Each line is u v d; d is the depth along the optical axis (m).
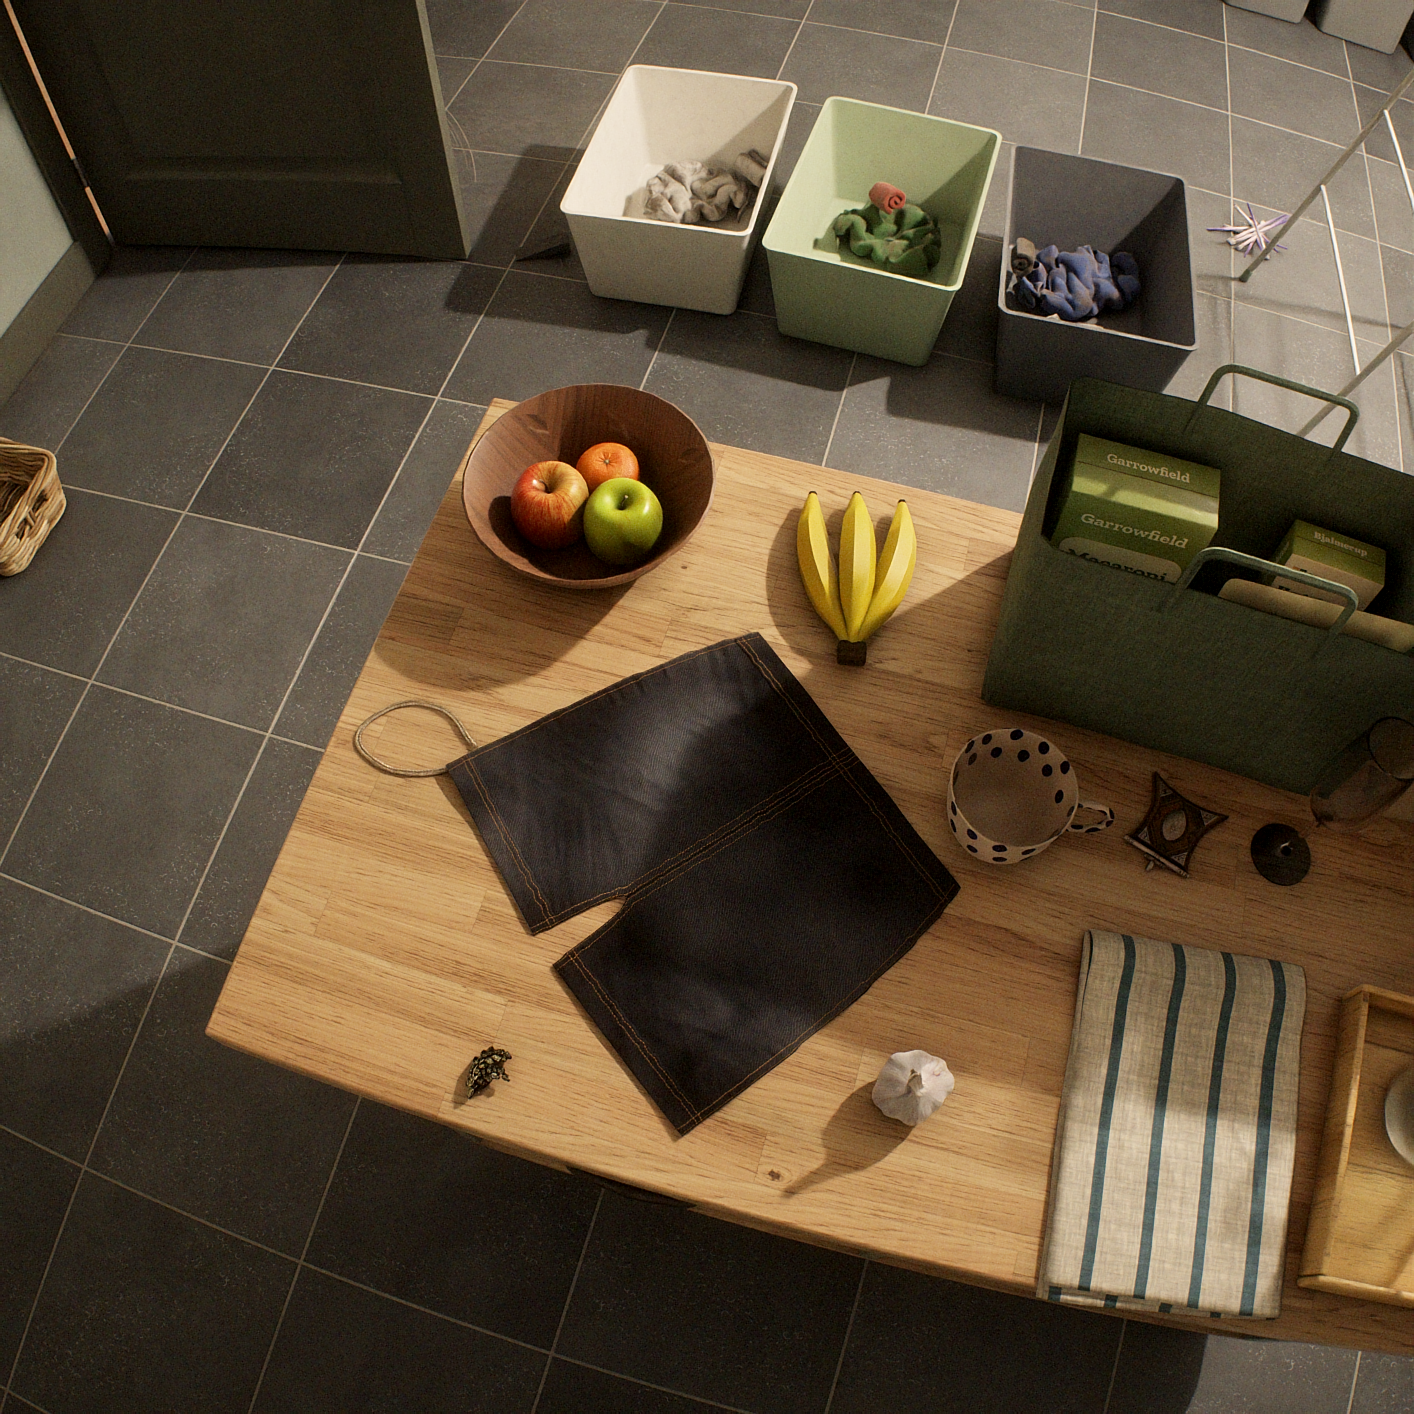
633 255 2.359
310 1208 1.678
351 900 0.984
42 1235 1.645
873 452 2.302
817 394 2.373
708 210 2.555
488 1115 0.902
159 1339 1.579
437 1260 1.645
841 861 0.986
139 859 1.940
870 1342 1.583
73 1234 1.648
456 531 1.154
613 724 1.052
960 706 1.057
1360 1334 0.796
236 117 2.282
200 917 1.892
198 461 2.335
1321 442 2.315
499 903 0.981
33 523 2.199
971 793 1.006
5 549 2.137
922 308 2.231
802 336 2.431
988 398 2.365
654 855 0.995
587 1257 1.647
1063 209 2.465
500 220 2.643
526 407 1.131
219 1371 1.561
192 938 1.875
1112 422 0.957
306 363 2.450
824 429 2.330
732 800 1.017
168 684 2.096
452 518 1.162
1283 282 2.539
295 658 2.114
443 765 1.040
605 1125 0.897
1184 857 0.978
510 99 2.872
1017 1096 0.900
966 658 1.079
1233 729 0.959
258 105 2.248
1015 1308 1.596
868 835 0.995
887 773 1.029
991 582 1.116
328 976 0.954
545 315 2.492
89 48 2.139
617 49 2.970
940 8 3.064
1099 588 0.864
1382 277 2.562
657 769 1.031
